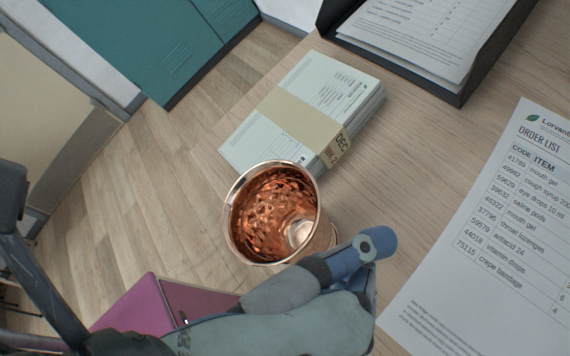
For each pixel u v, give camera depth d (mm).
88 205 1892
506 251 243
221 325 98
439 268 267
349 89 361
